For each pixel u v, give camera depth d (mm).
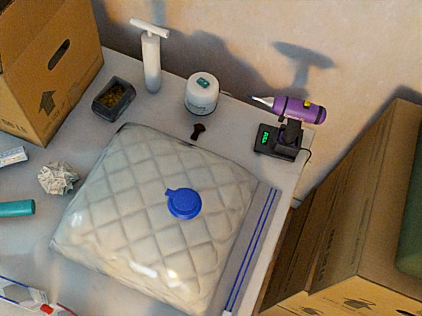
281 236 1731
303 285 1061
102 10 1207
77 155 1012
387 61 951
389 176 865
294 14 944
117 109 1043
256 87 1221
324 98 1142
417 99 1011
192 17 1084
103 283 879
